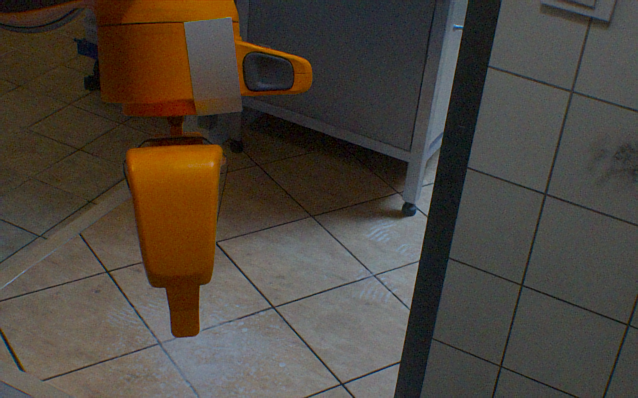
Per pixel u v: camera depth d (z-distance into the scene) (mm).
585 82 1239
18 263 2546
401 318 2524
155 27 596
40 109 3219
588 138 1270
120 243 2665
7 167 2917
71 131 3124
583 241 1338
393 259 2732
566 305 1394
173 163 564
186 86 603
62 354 2290
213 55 602
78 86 3376
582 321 1394
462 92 1322
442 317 1504
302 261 2682
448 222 1422
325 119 2903
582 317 1391
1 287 2461
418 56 2674
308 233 2794
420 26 2632
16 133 3083
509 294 1430
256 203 2893
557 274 1379
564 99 1262
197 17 601
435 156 3229
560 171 1308
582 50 1223
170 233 558
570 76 1245
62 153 3011
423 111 2738
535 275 1396
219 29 600
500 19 1254
